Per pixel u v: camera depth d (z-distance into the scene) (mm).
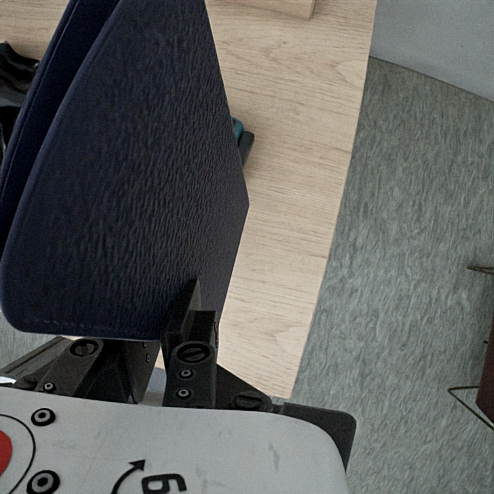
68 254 62
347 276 1180
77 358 101
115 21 56
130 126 73
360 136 1146
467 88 1097
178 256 124
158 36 72
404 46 982
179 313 121
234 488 54
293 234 441
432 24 813
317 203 437
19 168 53
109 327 84
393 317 1182
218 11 424
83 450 59
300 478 57
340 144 431
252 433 68
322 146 432
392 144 1143
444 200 1147
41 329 57
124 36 60
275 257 444
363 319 1187
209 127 125
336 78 425
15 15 435
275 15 422
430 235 1158
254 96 431
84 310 71
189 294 133
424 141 1136
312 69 425
